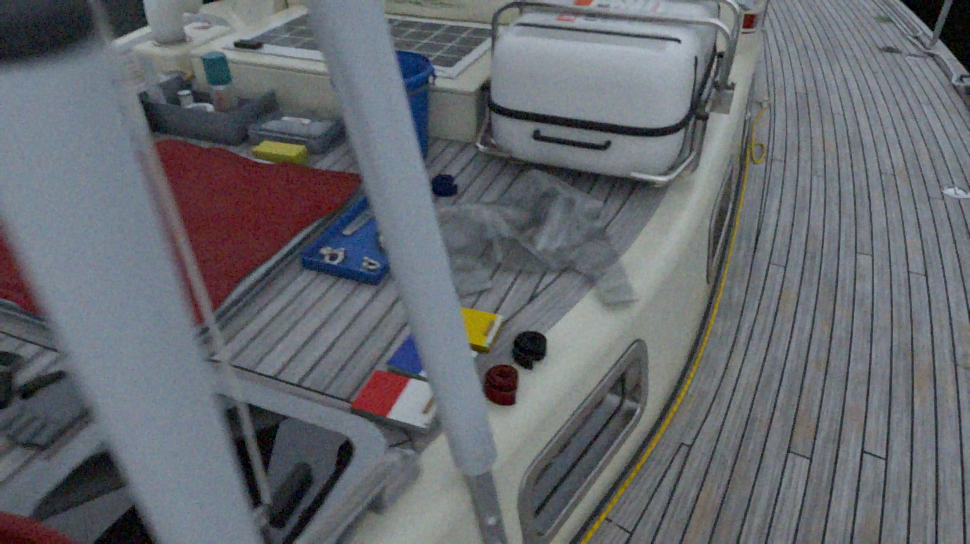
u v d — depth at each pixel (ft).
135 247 0.853
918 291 5.308
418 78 4.365
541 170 4.739
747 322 5.035
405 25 6.120
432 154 4.969
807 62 9.626
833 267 5.585
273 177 4.371
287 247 3.814
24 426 2.834
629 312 3.536
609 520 3.702
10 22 0.643
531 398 3.003
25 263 0.832
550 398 3.056
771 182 6.777
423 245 1.897
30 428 2.803
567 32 4.185
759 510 3.739
